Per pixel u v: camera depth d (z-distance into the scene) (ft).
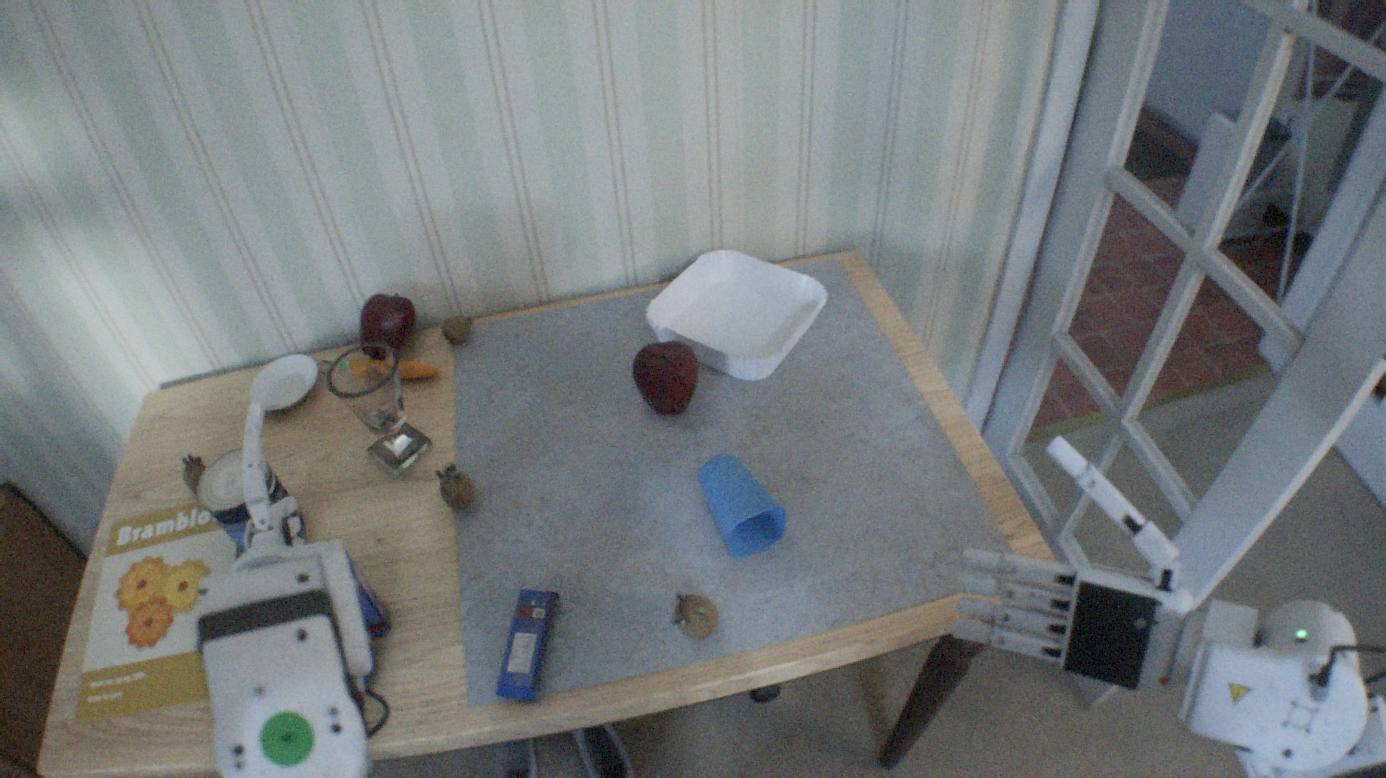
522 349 3.295
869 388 3.016
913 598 2.337
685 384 2.778
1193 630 1.350
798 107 3.160
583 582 2.454
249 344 3.325
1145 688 1.445
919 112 3.296
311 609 1.229
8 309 2.772
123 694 2.120
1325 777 1.096
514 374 3.183
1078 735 4.148
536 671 2.174
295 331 3.348
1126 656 1.461
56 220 2.584
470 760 4.311
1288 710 1.104
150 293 2.976
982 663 4.587
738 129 3.178
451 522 2.655
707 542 2.544
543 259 3.426
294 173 2.809
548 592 2.344
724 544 2.534
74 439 3.402
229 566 2.514
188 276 2.981
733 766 4.243
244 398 3.185
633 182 3.252
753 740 4.355
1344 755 1.082
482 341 3.350
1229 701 1.191
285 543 1.664
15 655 3.113
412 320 3.262
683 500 2.675
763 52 2.941
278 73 2.504
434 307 3.463
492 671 2.231
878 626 2.283
